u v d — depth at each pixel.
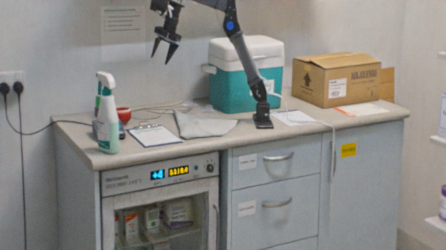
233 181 2.695
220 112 2.976
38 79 2.822
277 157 2.742
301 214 2.899
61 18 2.819
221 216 2.763
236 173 2.695
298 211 2.888
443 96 3.051
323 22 3.474
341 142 2.930
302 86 3.170
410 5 3.682
